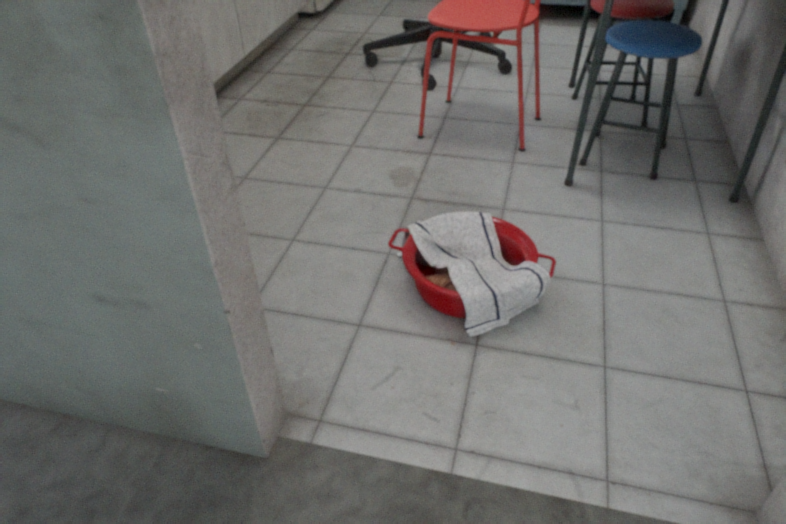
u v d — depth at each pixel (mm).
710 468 1280
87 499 1265
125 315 1122
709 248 1848
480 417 1394
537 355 1535
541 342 1569
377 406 1426
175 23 785
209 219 938
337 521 1212
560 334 1589
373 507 1232
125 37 749
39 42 786
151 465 1322
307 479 1285
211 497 1260
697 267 1781
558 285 1737
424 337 1594
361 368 1517
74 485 1291
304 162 2321
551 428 1366
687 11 3457
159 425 1356
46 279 1113
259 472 1301
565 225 1960
